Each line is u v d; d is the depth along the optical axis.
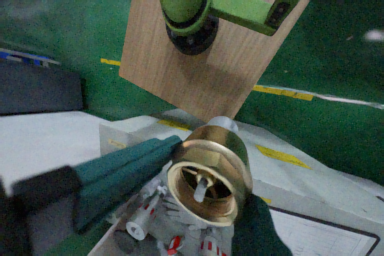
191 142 0.075
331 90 0.825
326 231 0.215
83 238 0.276
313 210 0.216
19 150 0.674
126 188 0.053
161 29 0.357
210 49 0.329
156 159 0.060
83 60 1.475
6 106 0.997
